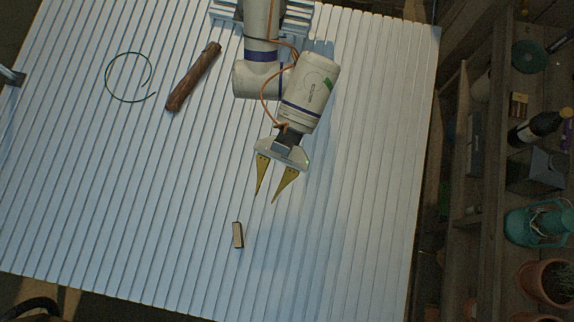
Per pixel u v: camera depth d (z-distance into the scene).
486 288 1.238
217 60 1.479
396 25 1.536
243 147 1.394
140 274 1.274
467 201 1.654
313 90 0.807
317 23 1.531
